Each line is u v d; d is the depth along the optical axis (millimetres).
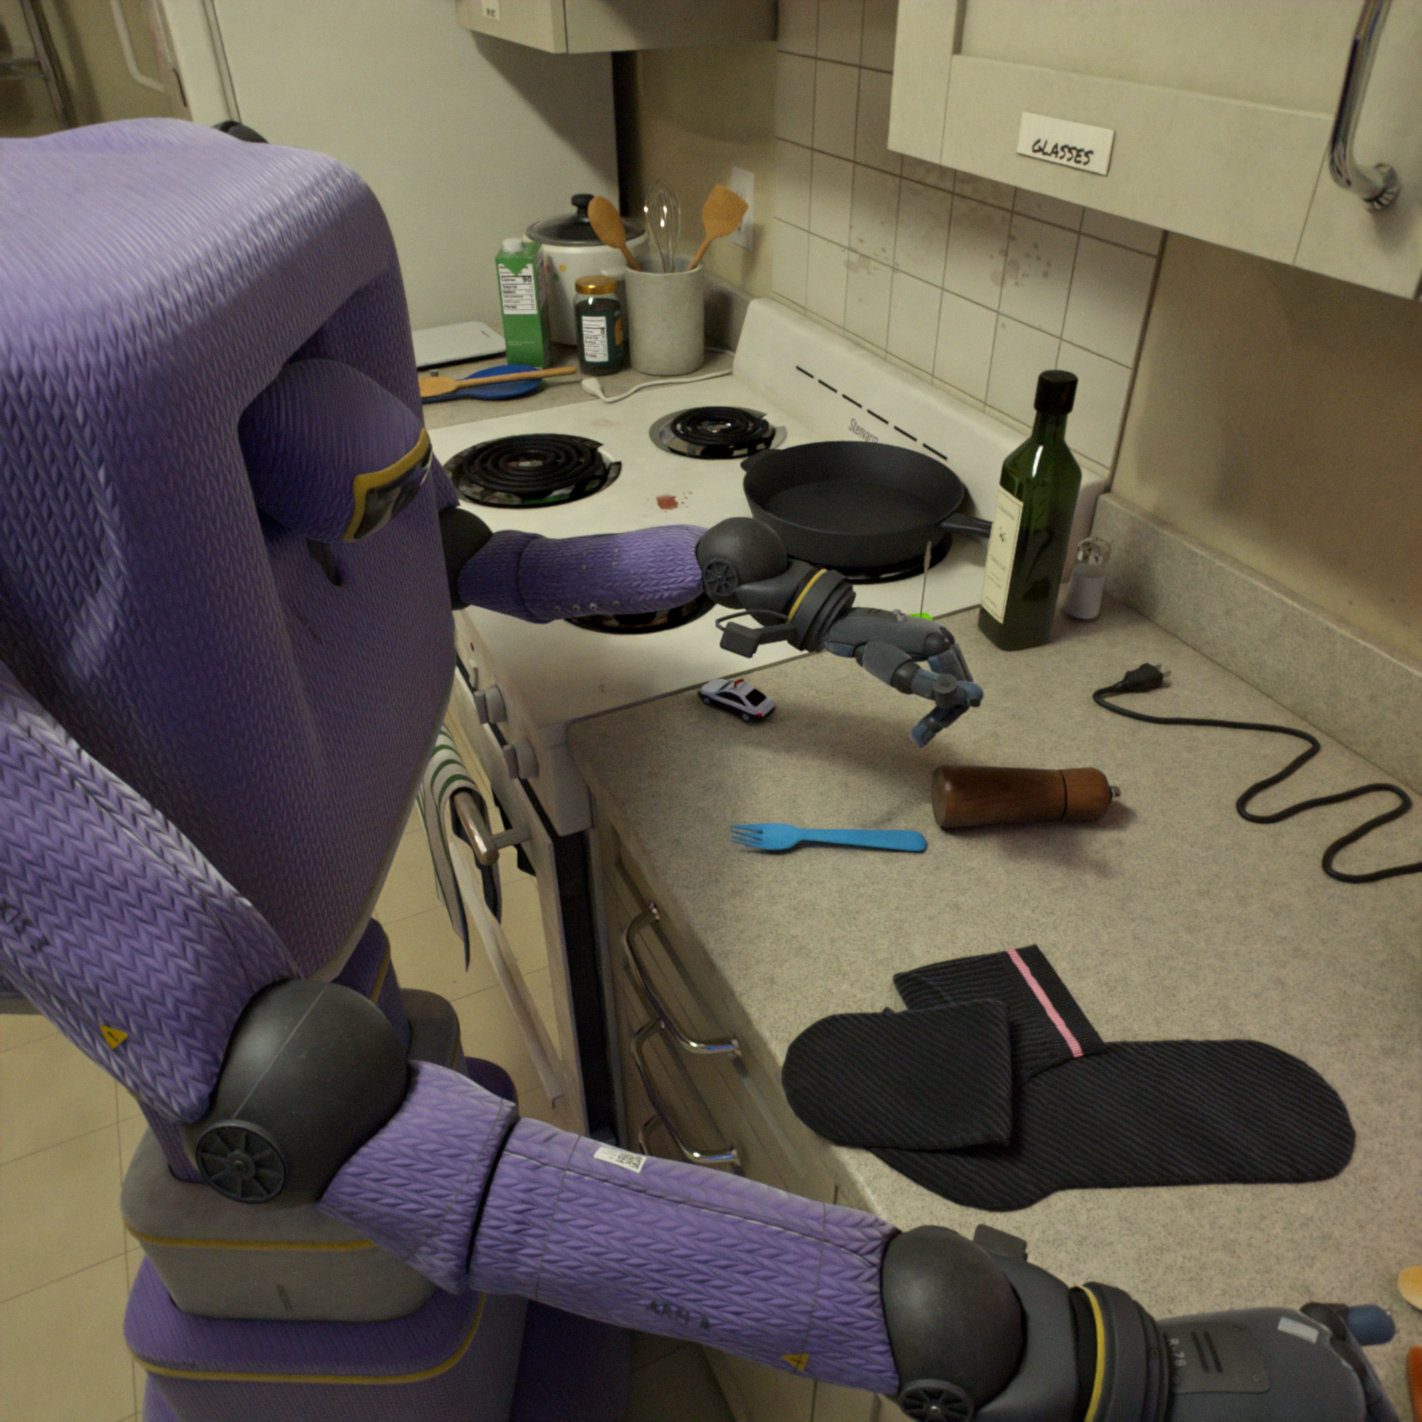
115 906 425
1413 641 928
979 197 1250
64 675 517
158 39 1922
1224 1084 708
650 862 890
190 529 492
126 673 512
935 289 1364
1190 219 632
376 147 1839
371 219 705
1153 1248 628
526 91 1892
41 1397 1415
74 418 451
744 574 823
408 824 2286
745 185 1717
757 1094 887
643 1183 463
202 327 495
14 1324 1488
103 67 2540
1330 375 932
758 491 1343
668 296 1702
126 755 540
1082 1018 750
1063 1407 437
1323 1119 687
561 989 1276
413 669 800
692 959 963
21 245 487
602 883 1175
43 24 2423
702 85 1766
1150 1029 748
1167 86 631
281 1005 456
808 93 1497
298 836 614
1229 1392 443
